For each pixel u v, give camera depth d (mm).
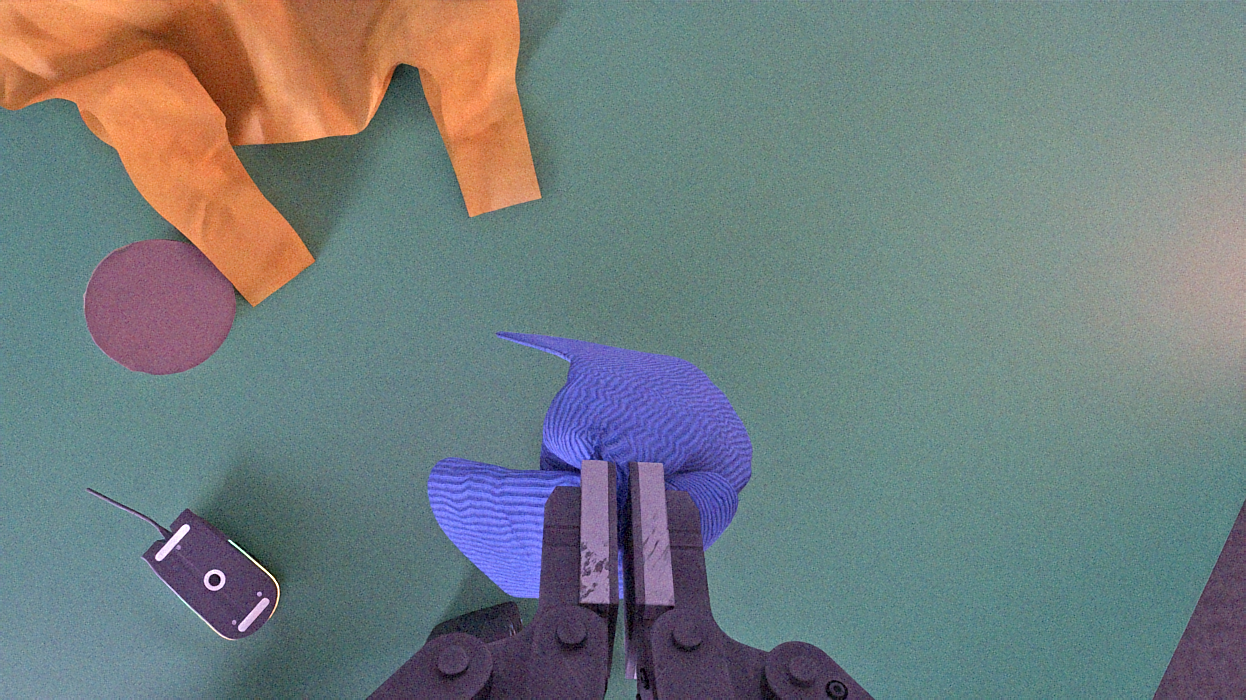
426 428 580
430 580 582
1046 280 602
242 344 572
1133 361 606
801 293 592
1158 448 609
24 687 569
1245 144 608
